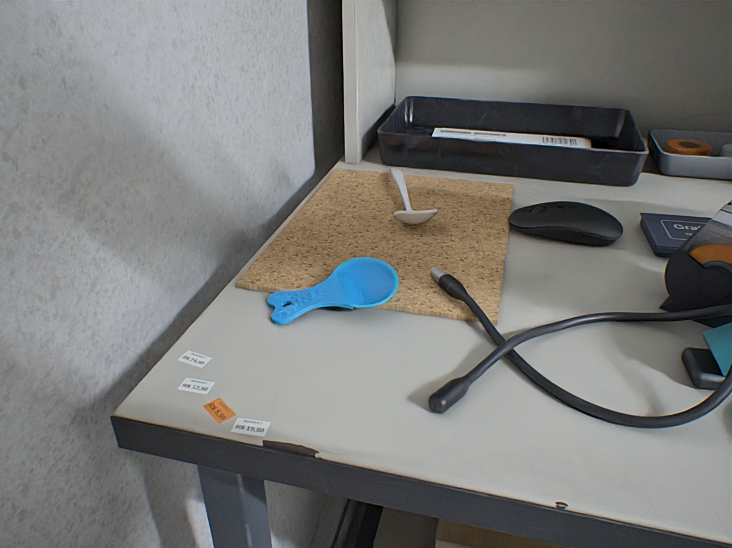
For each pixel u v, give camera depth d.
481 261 0.523
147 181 0.439
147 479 0.491
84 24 0.357
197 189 0.510
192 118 0.488
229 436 0.349
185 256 0.505
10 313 0.330
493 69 0.855
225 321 0.450
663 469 0.326
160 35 0.431
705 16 0.758
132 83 0.408
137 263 0.440
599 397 0.377
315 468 0.338
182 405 0.370
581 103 0.847
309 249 0.542
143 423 0.360
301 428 0.353
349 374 0.396
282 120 0.673
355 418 0.360
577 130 0.843
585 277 0.507
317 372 0.398
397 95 0.909
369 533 1.087
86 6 0.357
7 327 0.329
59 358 0.373
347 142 0.741
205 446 0.354
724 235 0.436
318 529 1.081
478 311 0.442
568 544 0.316
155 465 0.501
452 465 0.329
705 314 0.416
